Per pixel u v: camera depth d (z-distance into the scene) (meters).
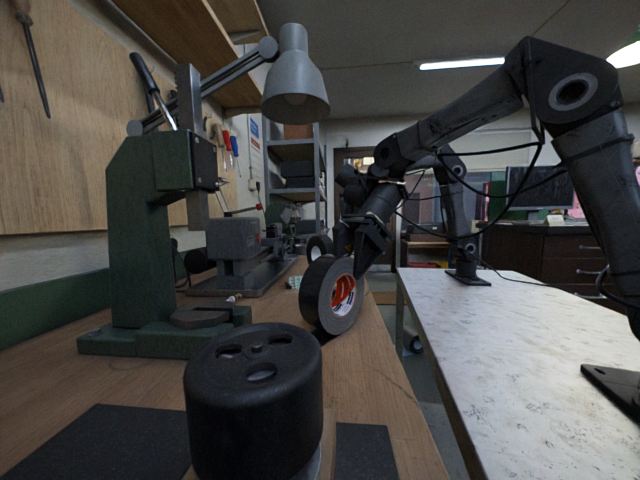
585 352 0.368
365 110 3.598
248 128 1.510
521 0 1.763
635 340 0.398
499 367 0.339
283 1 1.747
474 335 0.431
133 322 0.393
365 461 0.199
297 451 0.127
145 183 0.362
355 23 1.963
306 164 1.861
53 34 0.460
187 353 0.351
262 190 1.807
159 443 0.218
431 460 0.201
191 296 0.652
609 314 0.503
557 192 1.452
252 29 1.122
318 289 0.375
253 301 0.603
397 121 3.800
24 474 0.191
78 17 0.505
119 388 0.296
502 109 0.318
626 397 0.264
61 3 0.473
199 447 0.122
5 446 0.218
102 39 0.559
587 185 0.253
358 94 3.121
